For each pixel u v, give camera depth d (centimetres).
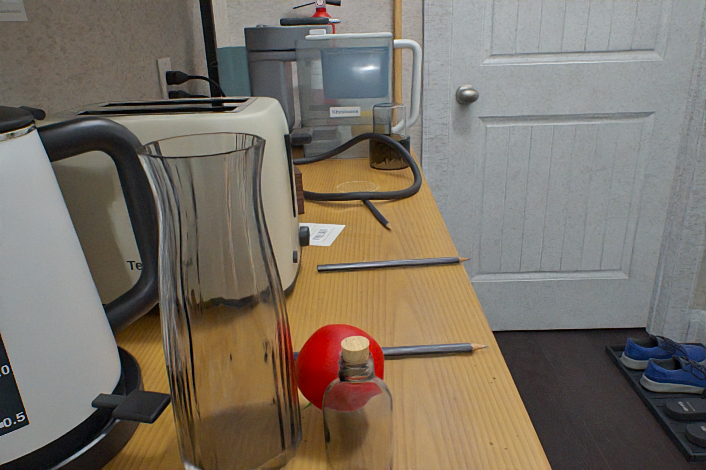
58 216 34.0
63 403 33.5
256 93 120.1
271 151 50.6
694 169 185.1
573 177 196.1
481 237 204.5
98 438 34.8
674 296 201.5
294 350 47.7
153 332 51.2
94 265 51.9
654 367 178.6
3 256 30.2
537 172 195.6
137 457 36.3
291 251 56.1
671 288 200.9
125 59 94.5
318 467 35.0
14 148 30.8
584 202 199.4
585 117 188.6
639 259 206.7
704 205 188.9
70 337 33.9
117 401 35.4
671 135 190.0
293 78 176.0
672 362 183.4
